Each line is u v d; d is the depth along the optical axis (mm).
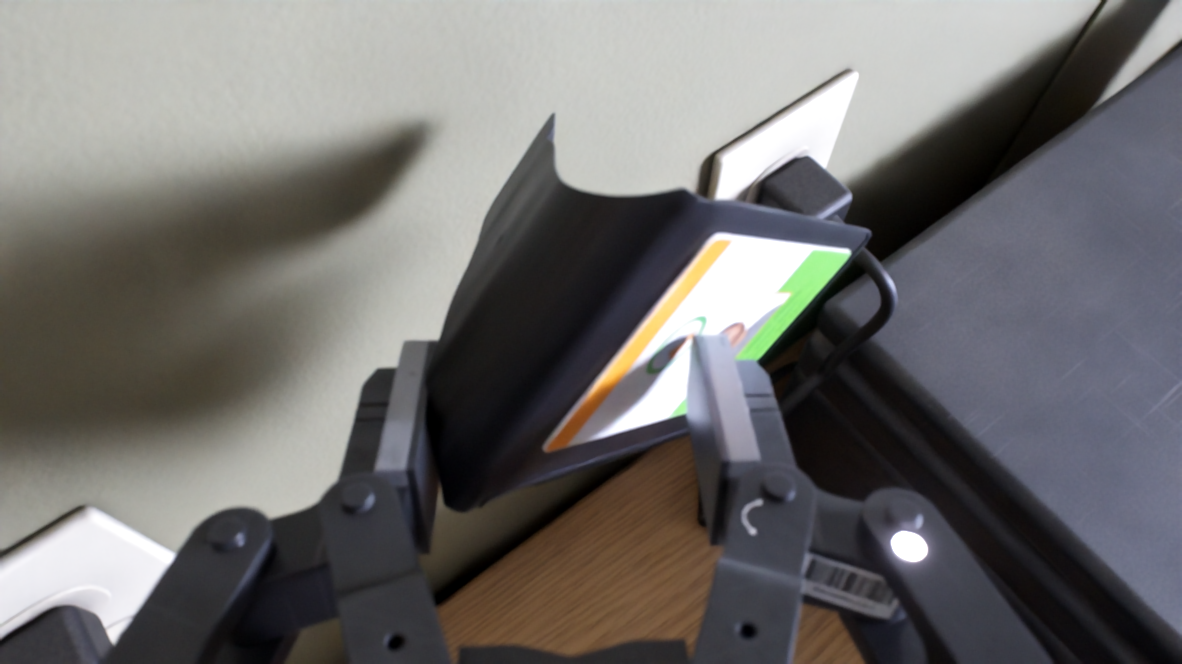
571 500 533
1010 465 340
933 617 121
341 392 274
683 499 501
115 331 195
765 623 114
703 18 248
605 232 136
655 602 475
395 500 137
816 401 425
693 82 270
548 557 486
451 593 517
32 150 152
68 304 181
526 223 151
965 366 359
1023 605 377
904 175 474
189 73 160
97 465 225
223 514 135
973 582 125
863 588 137
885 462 407
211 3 153
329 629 428
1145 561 322
